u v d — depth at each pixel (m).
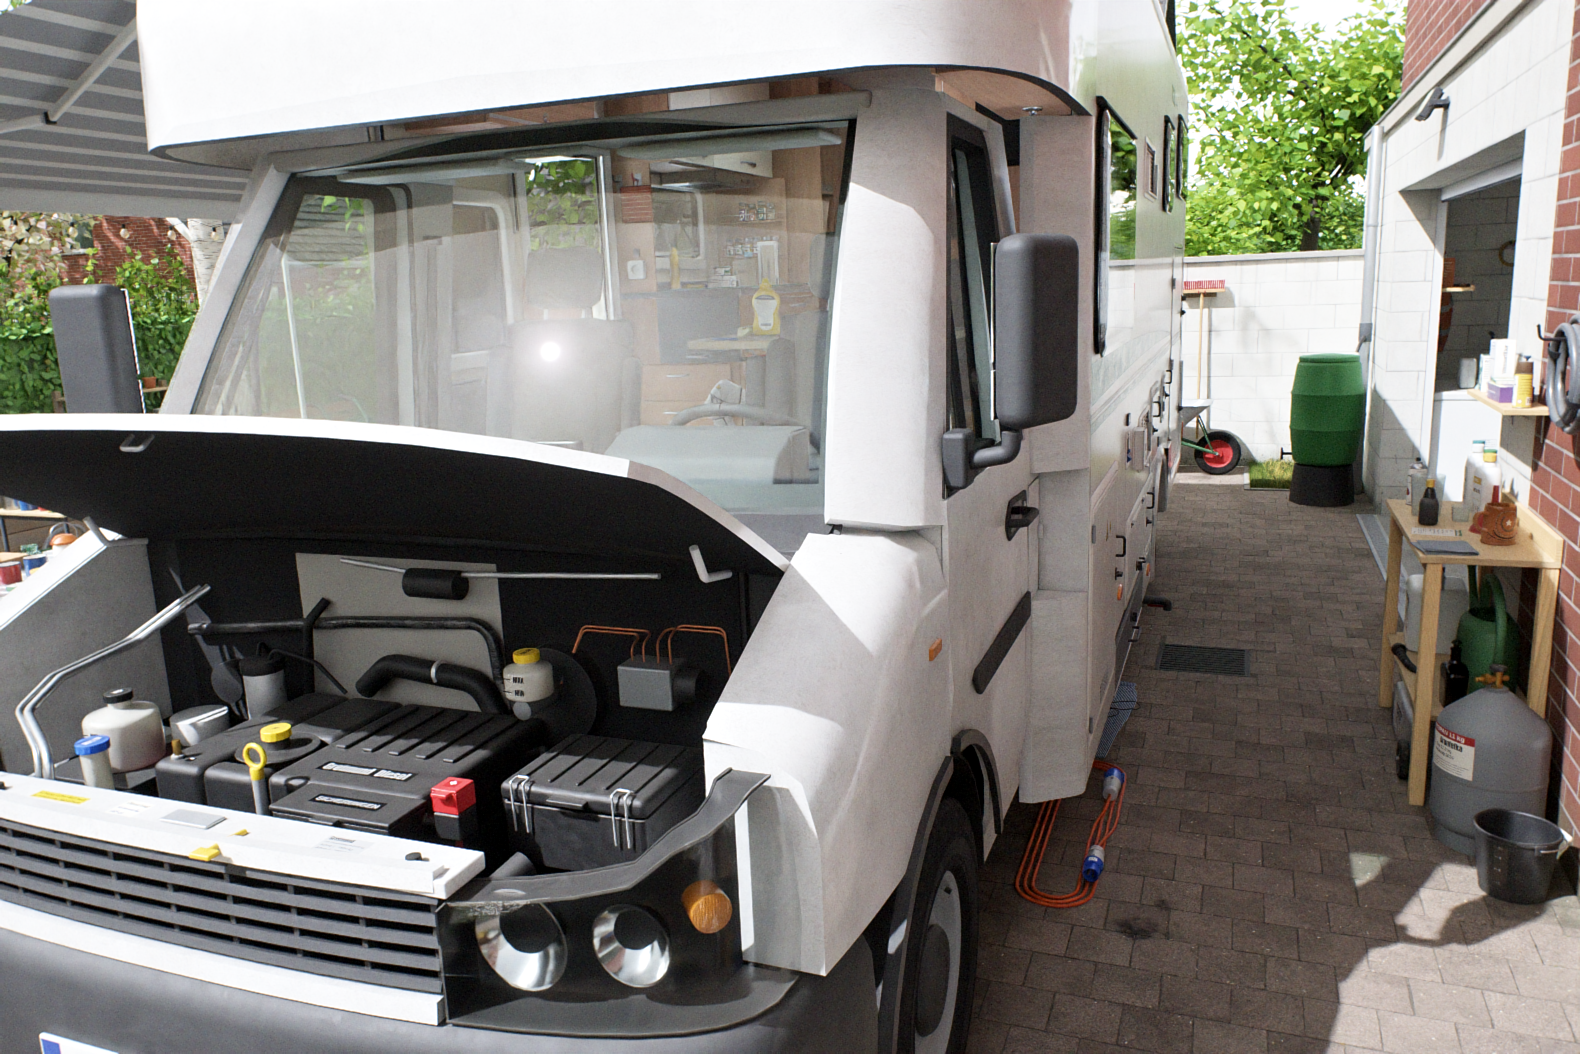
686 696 2.107
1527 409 3.692
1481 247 9.348
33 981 1.896
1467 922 3.120
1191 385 10.367
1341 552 7.146
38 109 4.102
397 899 1.647
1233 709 4.690
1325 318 9.865
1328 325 9.867
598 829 1.876
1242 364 10.177
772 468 2.281
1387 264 8.101
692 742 2.208
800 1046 1.656
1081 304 2.992
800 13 2.129
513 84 2.364
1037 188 2.898
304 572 2.474
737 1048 1.600
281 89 2.579
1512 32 4.463
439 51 2.417
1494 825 3.339
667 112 2.521
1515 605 4.055
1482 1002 2.784
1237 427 10.299
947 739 2.252
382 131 3.749
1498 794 3.375
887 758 1.885
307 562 2.464
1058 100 3.703
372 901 1.690
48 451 2.015
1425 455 7.983
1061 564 3.194
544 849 1.925
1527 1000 2.783
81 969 1.862
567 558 2.225
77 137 4.516
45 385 8.490
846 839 1.750
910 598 2.017
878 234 2.256
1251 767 4.140
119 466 2.090
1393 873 3.385
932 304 2.280
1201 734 4.451
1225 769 4.132
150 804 1.906
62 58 3.669
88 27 3.467
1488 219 9.291
